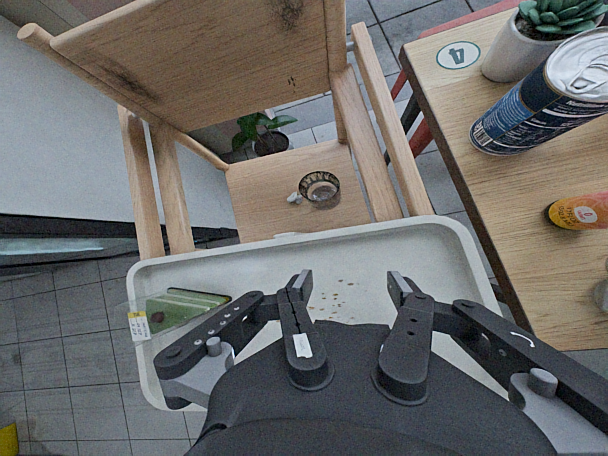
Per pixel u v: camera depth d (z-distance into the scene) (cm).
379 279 25.0
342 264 26.1
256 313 11.2
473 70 29.0
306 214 50.6
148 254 30.4
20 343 138.7
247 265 28.7
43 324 136.0
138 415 115.9
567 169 25.8
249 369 6.5
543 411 5.3
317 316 26.2
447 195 93.3
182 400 7.1
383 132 26.5
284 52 26.7
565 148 26.0
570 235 25.2
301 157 52.1
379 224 23.6
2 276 99.2
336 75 30.1
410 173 23.9
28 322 138.8
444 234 23.9
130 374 119.2
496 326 7.8
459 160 28.4
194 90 30.5
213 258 29.8
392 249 25.0
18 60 41.8
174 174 34.7
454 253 23.5
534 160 26.6
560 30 21.0
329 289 26.1
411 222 22.9
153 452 112.1
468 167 28.1
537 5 21.3
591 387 5.2
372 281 25.2
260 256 28.4
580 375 5.6
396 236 25.1
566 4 19.8
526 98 19.5
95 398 122.7
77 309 131.2
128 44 22.9
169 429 111.4
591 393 5.1
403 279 12.8
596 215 20.4
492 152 27.1
